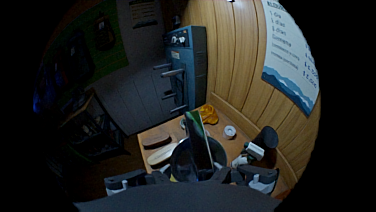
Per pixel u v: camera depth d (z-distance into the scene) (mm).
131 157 1193
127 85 1052
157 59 1048
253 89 318
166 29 824
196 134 125
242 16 175
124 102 1153
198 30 392
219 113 577
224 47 370
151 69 1089
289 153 117
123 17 546
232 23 243
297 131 96
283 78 150
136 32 738
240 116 430
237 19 207
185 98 839
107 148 988
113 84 948
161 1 559
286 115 165
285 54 100
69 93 590
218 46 402
